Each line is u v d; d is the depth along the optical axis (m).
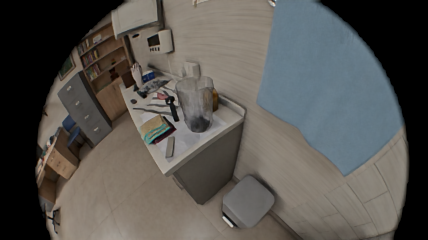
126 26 0.219
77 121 0.904
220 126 0.518
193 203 1.088
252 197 0.707
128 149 1.388
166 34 0.425
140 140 1.462
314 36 0.106
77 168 1.196
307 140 0.298
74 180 1.074
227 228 0.982
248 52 0.314
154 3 0.181
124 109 1.780
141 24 0.272
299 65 0.187
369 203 0.216
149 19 0.274
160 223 0.974
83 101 0.839
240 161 0.881
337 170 0.322
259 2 0.125
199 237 0.936
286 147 0.482
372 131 0.121
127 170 1.231
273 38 0.174
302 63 0.178
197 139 0.481
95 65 0.777
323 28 0.074
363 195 0.240
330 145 0.247
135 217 0.974
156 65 0.884
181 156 0.442
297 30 0.122
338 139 0.219
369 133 0.131
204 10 0.232
